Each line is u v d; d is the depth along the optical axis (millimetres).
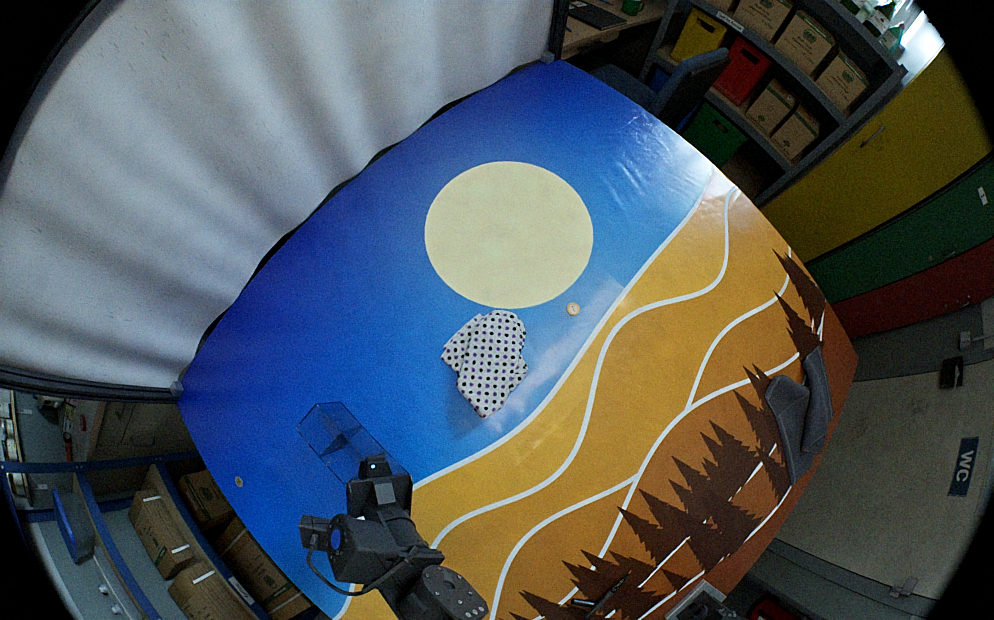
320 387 509
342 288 547
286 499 462
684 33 904
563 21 555
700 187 596
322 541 266
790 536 726
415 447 490
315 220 579
